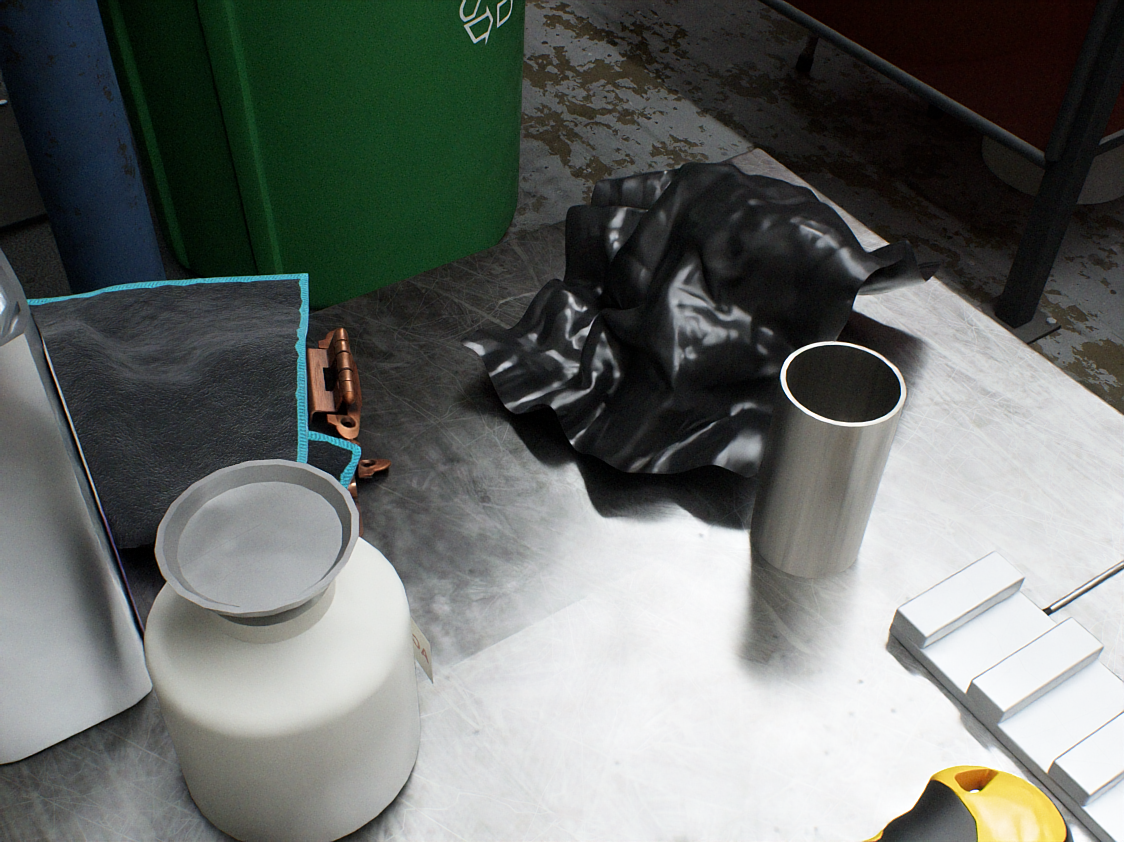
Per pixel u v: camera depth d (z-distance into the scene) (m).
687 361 0.484
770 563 0.477
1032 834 0.375
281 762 0.354
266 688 0.345
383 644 0.360
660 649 0.448
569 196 2.109
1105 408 0.542
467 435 0.521
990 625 0.452
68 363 0.502
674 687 0.437
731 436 0.495
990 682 0.426
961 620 0.448
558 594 0.464
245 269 1.841
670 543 0.483
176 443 0.487
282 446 0.485
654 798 0.408
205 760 0.361
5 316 0.325
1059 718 0.426
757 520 0.475
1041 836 0.375
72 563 0.370
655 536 0.485
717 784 0.412
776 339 0.498
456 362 0.552
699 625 0.456
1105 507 0.502
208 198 1.768
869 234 0.626
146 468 0.477
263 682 0.345
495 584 0.467
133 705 0.427
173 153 1.746
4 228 1.994
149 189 1.924
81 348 0.510
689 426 0.497
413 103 1.671
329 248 1.792
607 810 0.404
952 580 0.456
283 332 0.532
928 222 2.082
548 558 0.476
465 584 0.467
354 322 0.569
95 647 0.397
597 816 0.403
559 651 0.447
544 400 0.509
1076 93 1.621
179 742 0.366
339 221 1.761
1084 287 1.970
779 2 1.997
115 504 0.464
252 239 1.772
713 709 0.432
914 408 0.539
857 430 0.418
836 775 0.415
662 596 0.465
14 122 2.198
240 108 1.614
